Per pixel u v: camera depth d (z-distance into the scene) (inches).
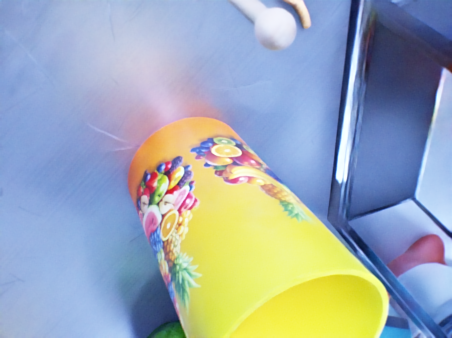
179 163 12.16
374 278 10.18
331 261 9.85
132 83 12.32
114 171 13.28
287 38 7.74
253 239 10.22
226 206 10.93
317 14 13.15
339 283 11.85
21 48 11.08
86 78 11.88
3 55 11.02
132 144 13.09
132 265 14.96
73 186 13.08
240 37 12.72
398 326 15.27
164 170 12.26
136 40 11.86
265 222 10.50
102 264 14.57
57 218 13.36
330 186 16.19
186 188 11.62
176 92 12.83
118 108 12.50
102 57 11.77
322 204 16.45
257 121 14.08
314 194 16.12
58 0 10.88
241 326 12.49
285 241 10.11
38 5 10.79
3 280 13.69
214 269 10.19
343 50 13.94
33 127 12.00
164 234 11.55
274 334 12.35
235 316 9.46
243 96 13.55
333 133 15.21
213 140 12.57
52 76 11.59
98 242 14.16
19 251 13.44
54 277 14.21
